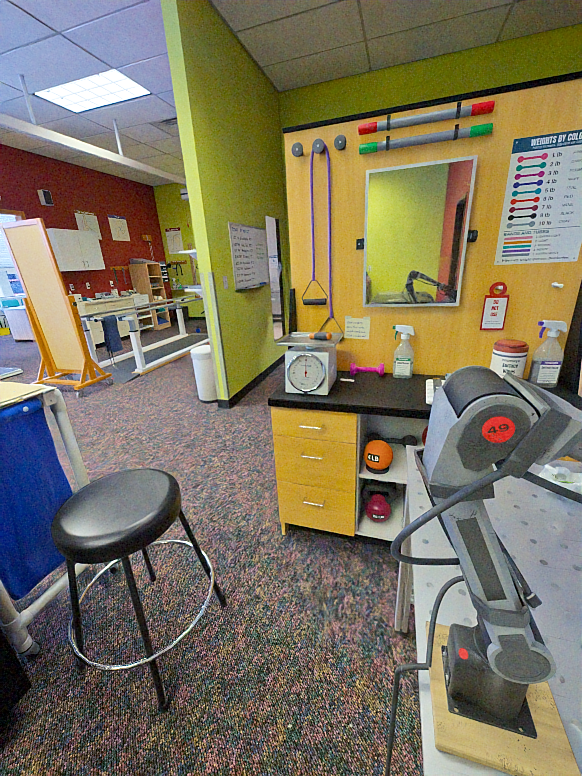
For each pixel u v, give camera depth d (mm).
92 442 2795
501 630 340
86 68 3297
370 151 1303
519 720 396
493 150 1221
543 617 520
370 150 1299
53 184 5807
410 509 758
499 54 3300
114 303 6523
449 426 277
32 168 5467
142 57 3178
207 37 2578
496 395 258
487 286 1380
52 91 3717
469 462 280
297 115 4011
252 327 3698
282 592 1428
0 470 1097
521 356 1311
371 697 1070
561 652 474
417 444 1673
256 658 1194
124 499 1051
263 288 3926
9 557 1163
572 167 1172
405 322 1530
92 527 944
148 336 7178
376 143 1283
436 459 302
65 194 6022
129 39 2922
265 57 3288
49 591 1260
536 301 1346
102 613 1384
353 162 1370
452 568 610
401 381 1513
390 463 1449
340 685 1105
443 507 291
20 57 3076
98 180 6646
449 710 409
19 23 2665
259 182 3641
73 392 4015
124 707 1081
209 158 2704
